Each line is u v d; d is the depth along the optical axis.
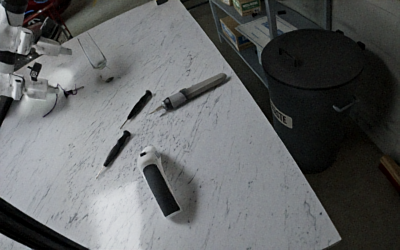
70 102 0.908
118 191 0.560
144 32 1.131
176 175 0.545
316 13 1.432
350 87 0.887
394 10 0.835
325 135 1.096
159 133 0.647
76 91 0.915
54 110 0.910
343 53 0.919
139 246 0.456
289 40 1.076
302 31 1.103
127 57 1.003
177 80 0.781
